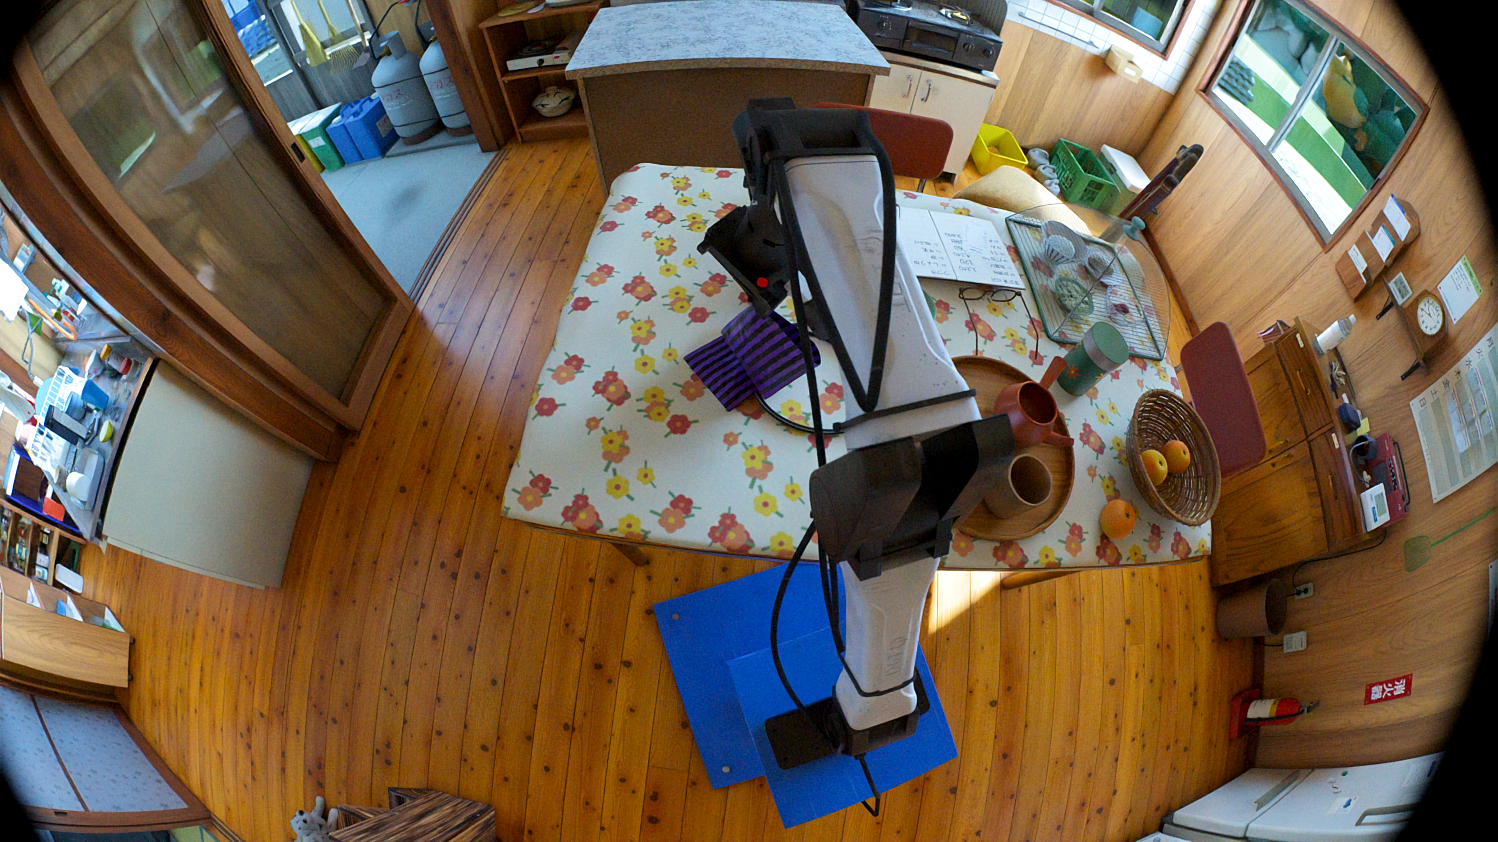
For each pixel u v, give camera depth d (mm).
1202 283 1515
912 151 952
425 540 1264
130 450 588
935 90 1529
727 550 582
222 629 1059
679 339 718
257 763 854
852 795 442
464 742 1011
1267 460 921
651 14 1090
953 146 1760
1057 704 1023
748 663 519
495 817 917
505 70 1778
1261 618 816
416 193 2014
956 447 236
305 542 1239
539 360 1533
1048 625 1133
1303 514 720
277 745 907
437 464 1372
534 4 1509
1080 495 600
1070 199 1963
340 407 1308
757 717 490
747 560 1253
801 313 283
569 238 1787
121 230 403
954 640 1137
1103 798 852
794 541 586
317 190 1020
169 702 856
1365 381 573
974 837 869
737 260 434
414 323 1624
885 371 227
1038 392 619
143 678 861
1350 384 643
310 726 965
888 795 957
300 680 1030
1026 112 1899
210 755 808
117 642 799
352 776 913
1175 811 750
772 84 1064
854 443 250
